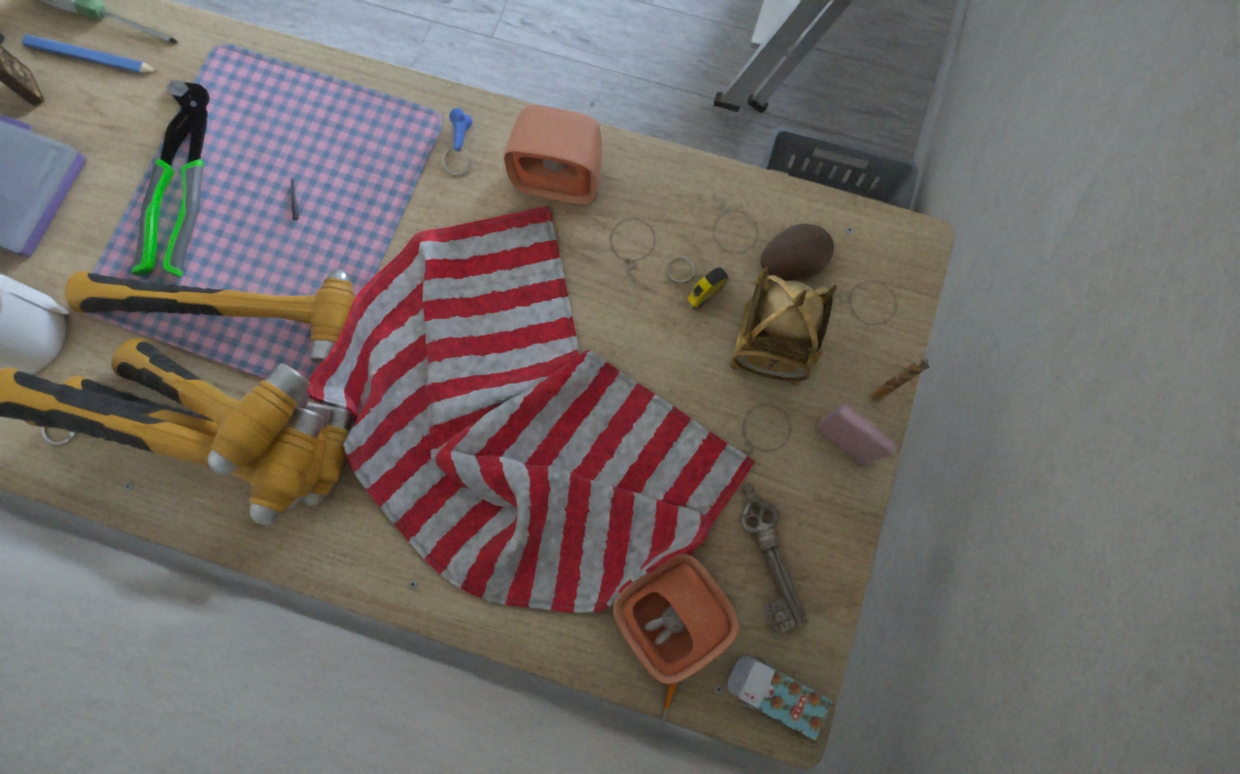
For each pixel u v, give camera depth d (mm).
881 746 923
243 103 948
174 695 472
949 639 830
